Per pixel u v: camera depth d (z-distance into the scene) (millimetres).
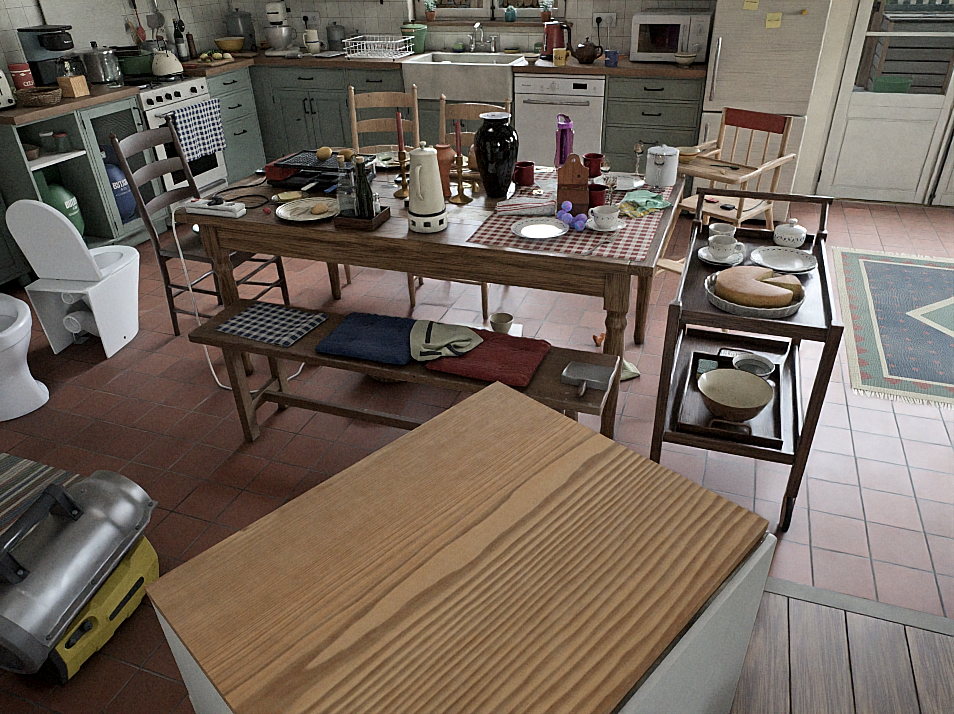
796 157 4096
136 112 4160
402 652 920
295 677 892
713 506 1139
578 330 3268
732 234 2320
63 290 3004
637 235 2269
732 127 4134
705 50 4187
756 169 2790
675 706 1012
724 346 2599
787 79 3912
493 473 1224
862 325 3226
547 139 4593
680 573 1022
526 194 2663
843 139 4585
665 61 4380
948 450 2447
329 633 948
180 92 4428
